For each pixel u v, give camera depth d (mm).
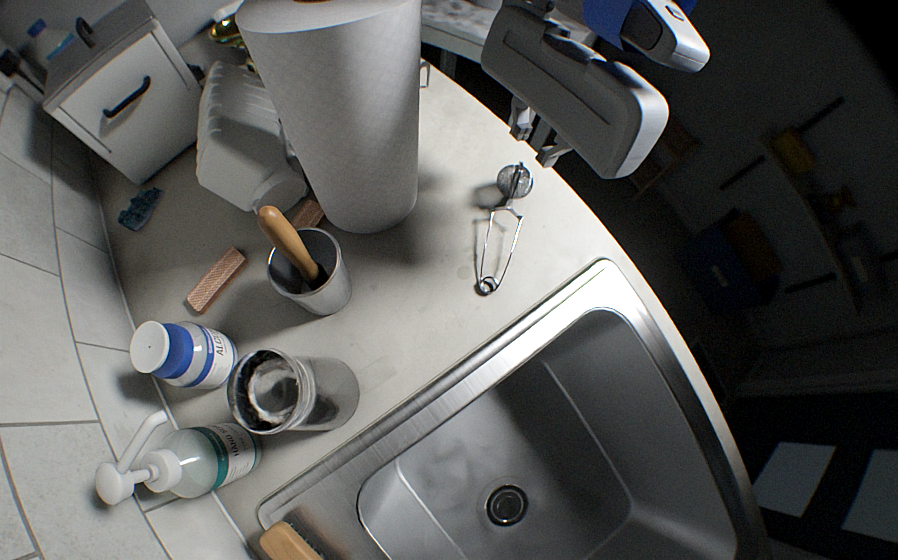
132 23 162
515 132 263
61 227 245
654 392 343
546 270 331
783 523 560
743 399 1152
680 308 1266
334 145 196
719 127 832
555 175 348
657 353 319
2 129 154
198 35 401
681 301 1271
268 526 292
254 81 280
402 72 155
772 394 982
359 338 321
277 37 108
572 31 374
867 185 394
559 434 555
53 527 118
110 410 226
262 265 330
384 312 324
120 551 157
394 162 235
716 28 539
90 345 237
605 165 192
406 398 312
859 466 421
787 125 566
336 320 323
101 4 218
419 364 318
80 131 209
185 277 329
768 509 646
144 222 338
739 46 521
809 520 484
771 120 612
